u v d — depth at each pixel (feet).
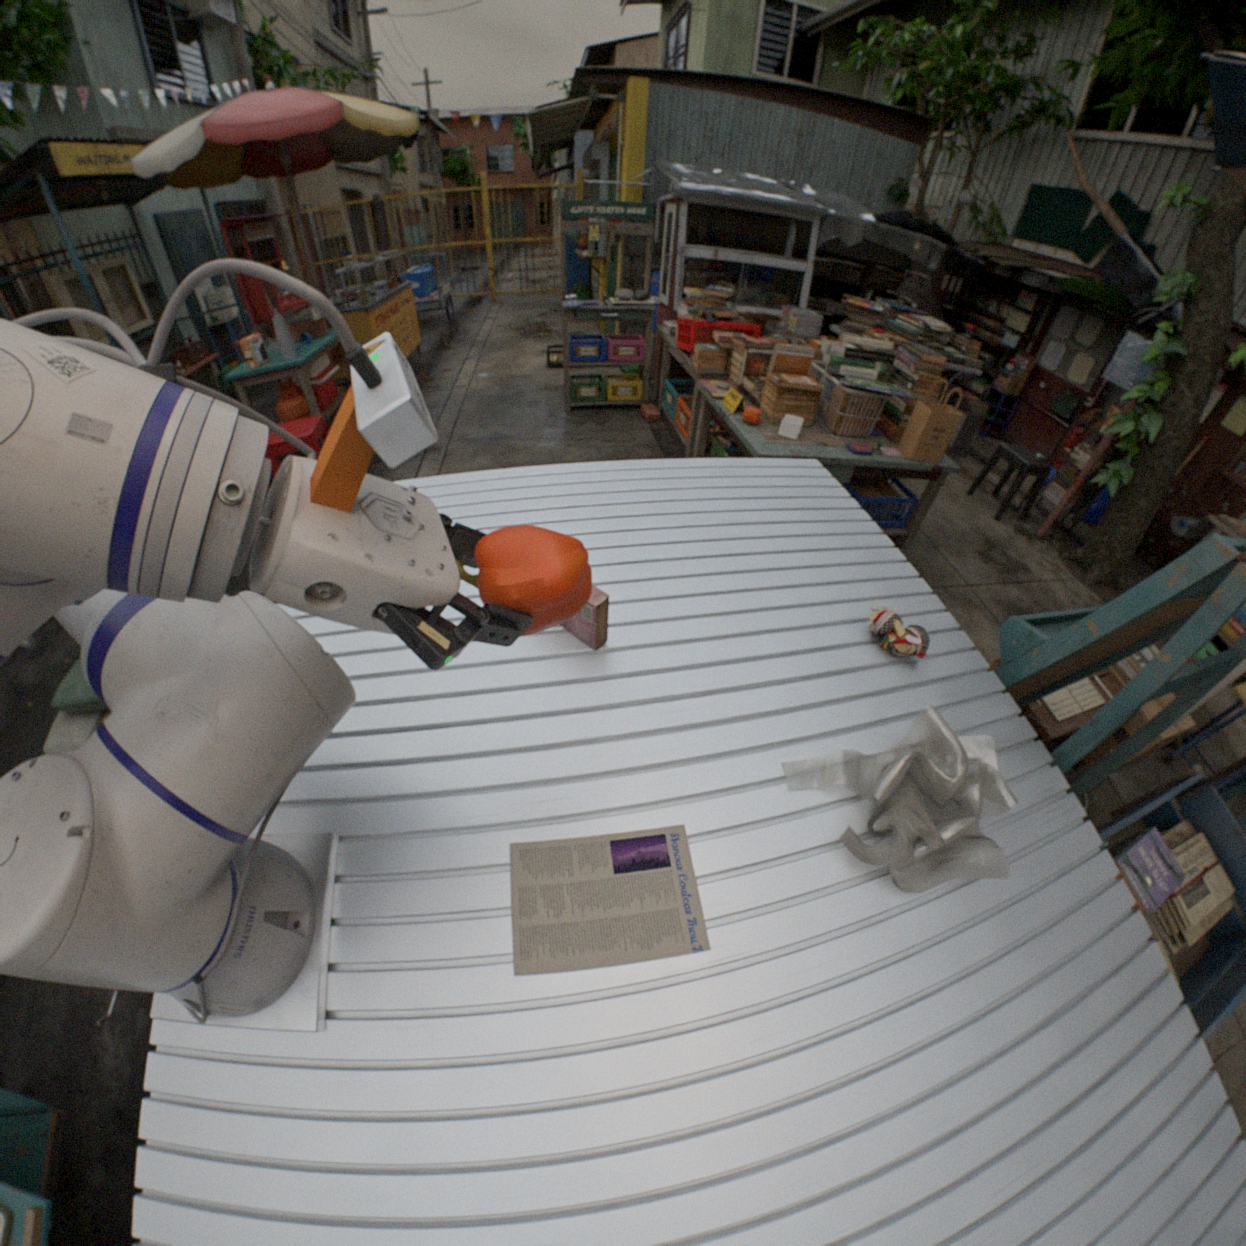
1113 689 3.726
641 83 7.580
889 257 9.999
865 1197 0.826
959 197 9.556
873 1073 1.086
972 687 2.179
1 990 2.157
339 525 0.657
